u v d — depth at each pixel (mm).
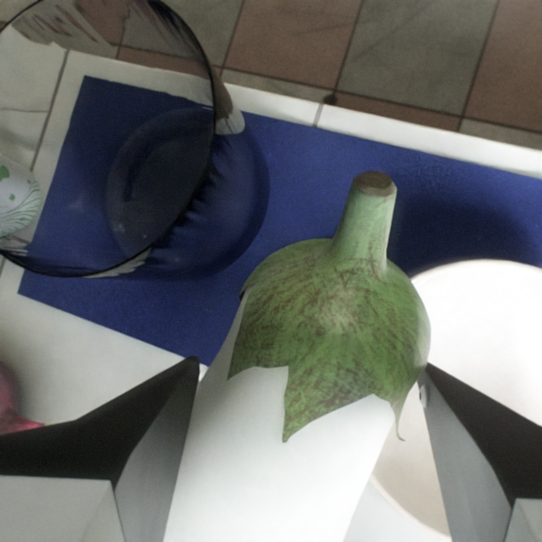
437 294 239
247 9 1186
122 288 321
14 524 69
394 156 284
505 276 220
